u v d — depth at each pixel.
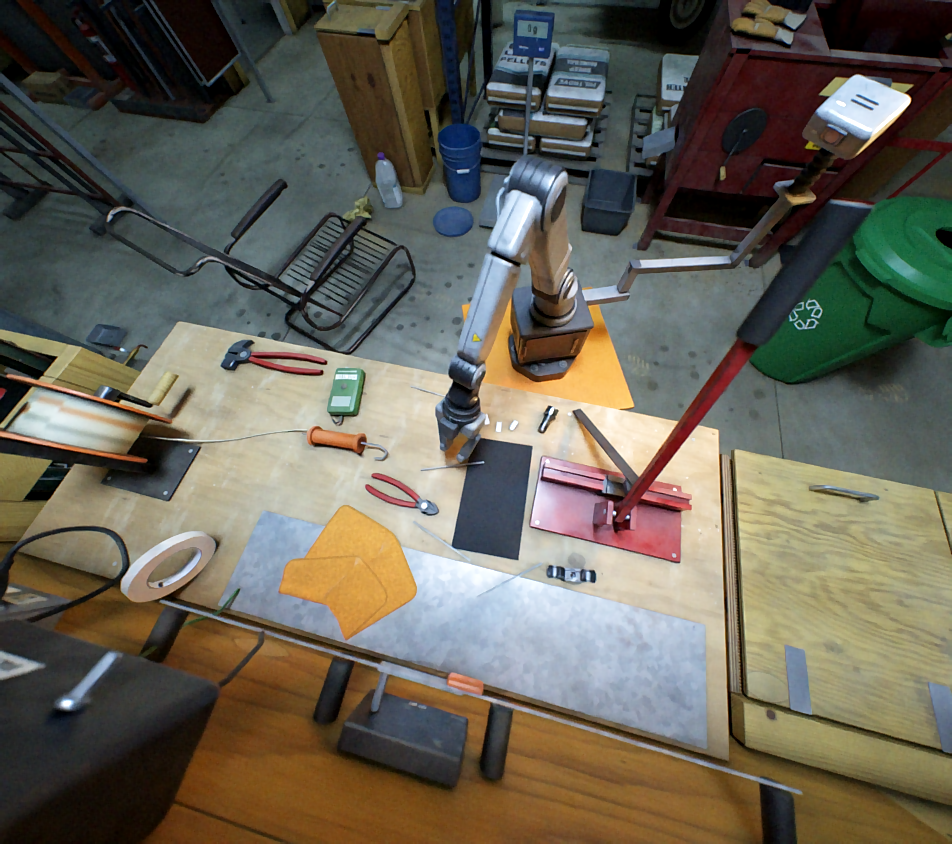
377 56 1.665
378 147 2.100
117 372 0.788
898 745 0.557
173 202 2.351
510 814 0.324
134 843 0.217
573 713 0.527
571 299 0.713
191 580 0.608
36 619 0.337
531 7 3.471
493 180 2.279
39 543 0.636
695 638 0.561
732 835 0.366
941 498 0.728
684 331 1.872
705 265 0.737
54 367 0.697
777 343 1.593
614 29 3.262
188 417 0.735
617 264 2.073
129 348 1.874
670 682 0.539
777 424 1.650
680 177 1.670
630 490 0.516
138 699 0.230
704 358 1.802
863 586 0.664
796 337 1.500
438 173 2.439
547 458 0.680
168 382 0.680
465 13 2.264
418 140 2.111
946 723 0.579
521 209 0.342
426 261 2.103
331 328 1.607
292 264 2.107
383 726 0.360
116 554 0.627
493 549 0.620
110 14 2.379
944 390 1.711
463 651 0.558
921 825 0.470
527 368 0.927
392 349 1.850
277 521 0.644
